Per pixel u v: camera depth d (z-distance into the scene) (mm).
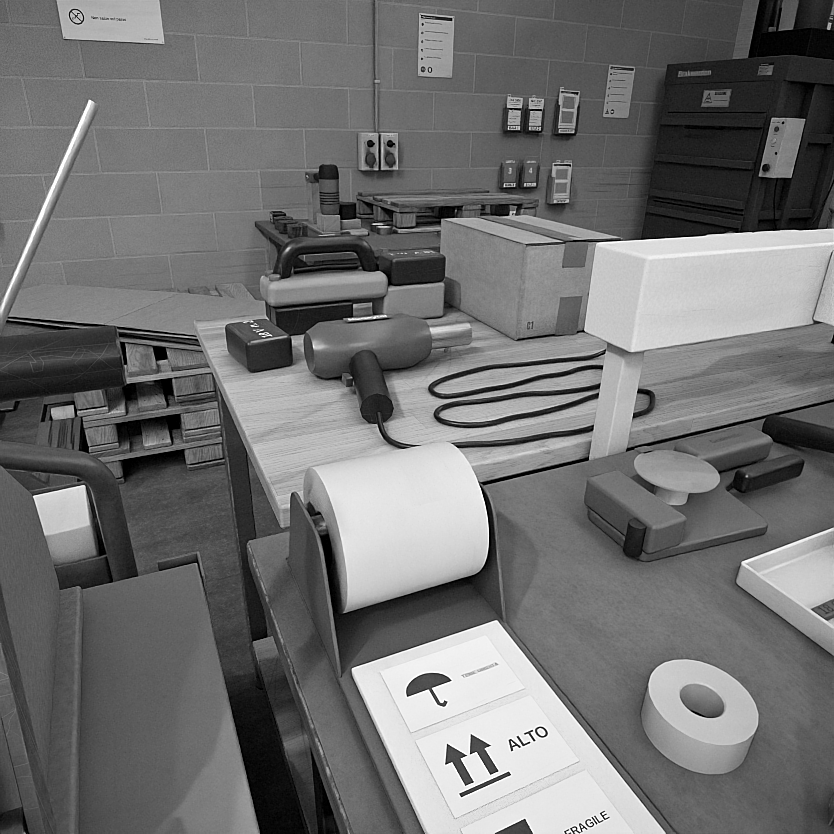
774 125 3295
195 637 452
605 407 714
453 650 425
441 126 3535
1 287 2948
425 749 356
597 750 359
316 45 3101
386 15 3179
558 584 513
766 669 435
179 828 328
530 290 1049
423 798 331
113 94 2830
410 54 3307
